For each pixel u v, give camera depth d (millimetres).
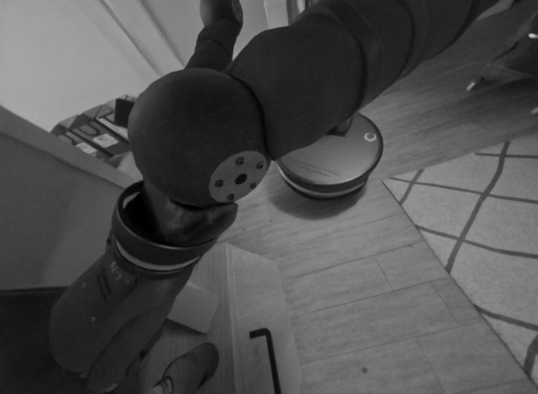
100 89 1491
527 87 999
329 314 695
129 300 103
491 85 1069
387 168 957
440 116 1045
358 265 757
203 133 60
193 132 60
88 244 495
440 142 958
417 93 1187
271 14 1152
